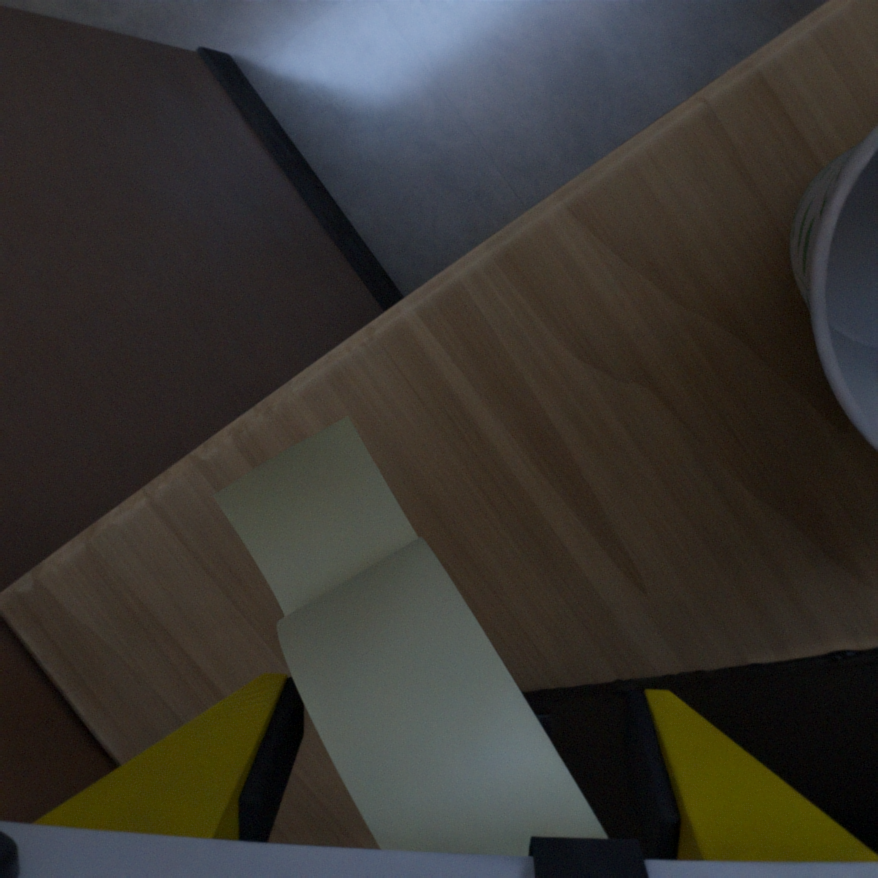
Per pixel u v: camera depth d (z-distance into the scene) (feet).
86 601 1.232
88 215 2.145
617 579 1.176
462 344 1.146
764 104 1.077
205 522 1.203
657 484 1.154
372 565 0.496
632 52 3.892
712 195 1.098
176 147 2.883
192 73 3.470
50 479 1.519
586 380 1.141
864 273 1.079
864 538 1.146
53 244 1.941
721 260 1.108
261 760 0.422
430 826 0.404
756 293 1.111
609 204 1.108
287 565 0.536
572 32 3.897
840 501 1.141
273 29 3.981
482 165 4.008
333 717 0.424
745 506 1.151
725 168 1.092
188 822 0.364
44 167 2.094
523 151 3.987
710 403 1.135
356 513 0.539
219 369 2.270
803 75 1.069
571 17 3.888
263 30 3.985
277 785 0.434
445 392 1.156
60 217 2.030
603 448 1.152
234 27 3.991
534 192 4.010
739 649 1.179
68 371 1.733
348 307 3.432
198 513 1.202
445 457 1.168
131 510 1.208
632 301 1.123
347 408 1.168
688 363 1.130
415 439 1.167
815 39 1.061
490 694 0.415
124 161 2.490
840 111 1.072
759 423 1.134
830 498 1.142
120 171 2.432
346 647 0.442
